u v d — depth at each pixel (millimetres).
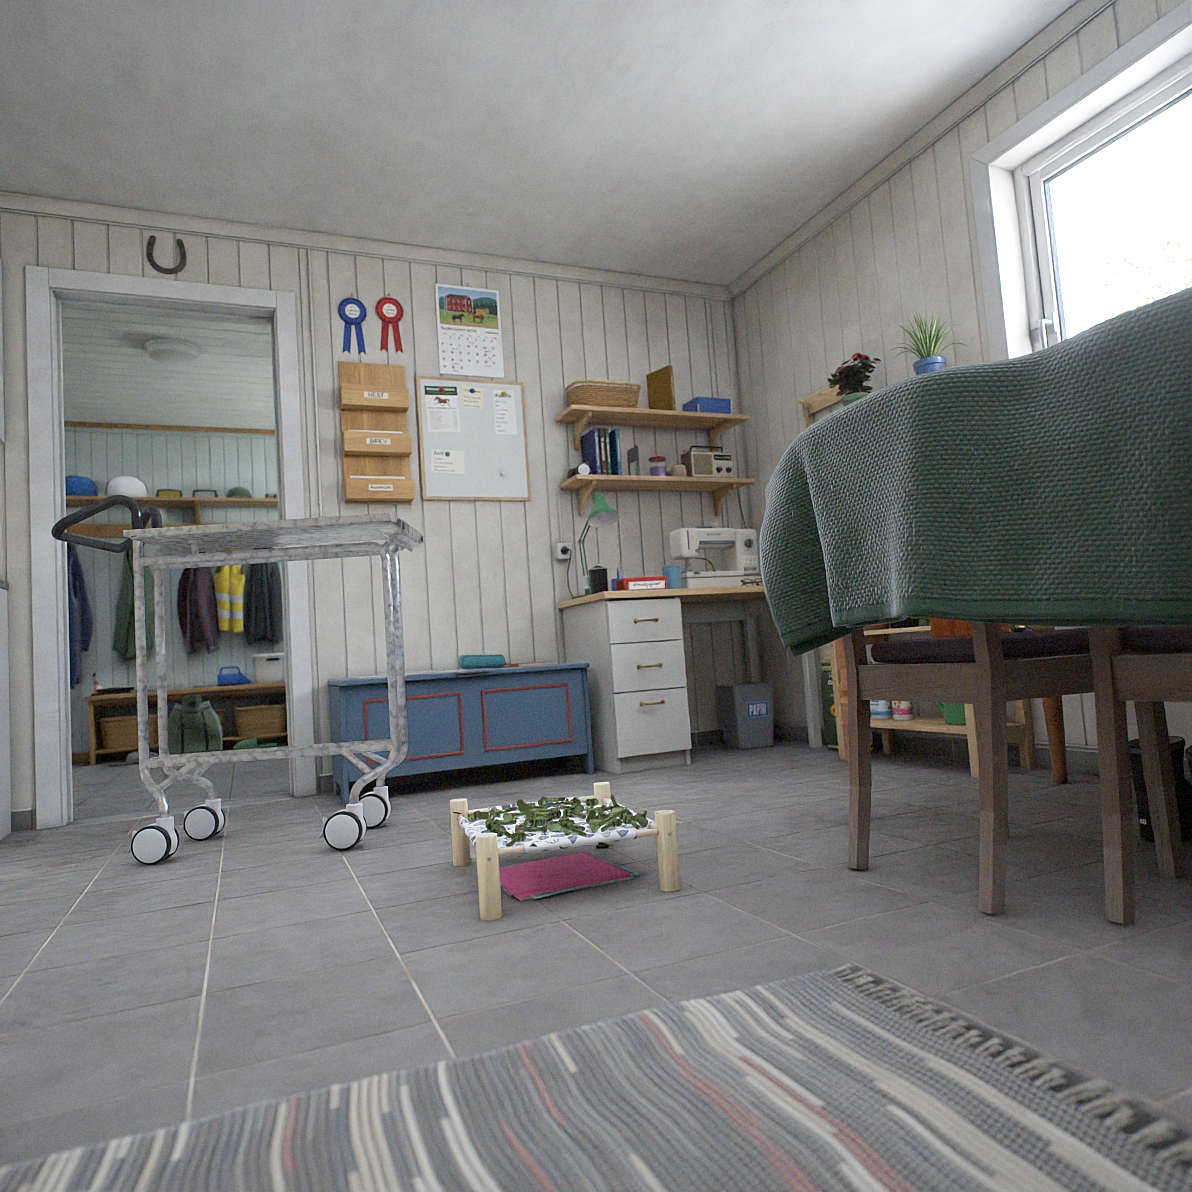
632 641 3402
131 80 2581
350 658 3469
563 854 2049
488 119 2885
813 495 1713
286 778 3975
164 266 3330
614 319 4116
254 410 5834
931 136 3102
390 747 2396
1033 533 1326
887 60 2729
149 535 2330
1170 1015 1008
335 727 3219
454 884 1840
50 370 3131
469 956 1381
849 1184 729
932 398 1430
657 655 3441
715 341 4340
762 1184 737
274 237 3494
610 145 3081
